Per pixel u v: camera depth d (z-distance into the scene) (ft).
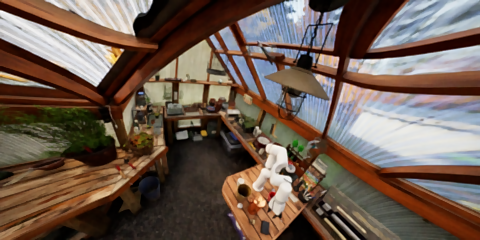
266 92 6.754
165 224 3.900
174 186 5.529
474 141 1.785
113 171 3.100
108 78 2.472
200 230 4.028
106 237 3.443
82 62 1.997
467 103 1.551
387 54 1.480
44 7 1.307
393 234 3.087
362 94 2.132
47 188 2.652
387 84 1.586
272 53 3.606
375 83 1.670
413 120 1.876
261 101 7.420
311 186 4.014
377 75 1.733
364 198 3.319
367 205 3.292
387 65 1.629
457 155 1.974
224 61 8.661
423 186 2.697
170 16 1.580
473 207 2.507
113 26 1.538
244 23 3.759
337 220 2.800
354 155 3.395
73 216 2.478
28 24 1.562
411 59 1.506
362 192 3.338
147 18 1.477
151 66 2.221
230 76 9.565
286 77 1.157
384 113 2.044
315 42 2.278
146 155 4.080
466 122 1.670
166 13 1.517
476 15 1.257
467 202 2.448
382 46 1.557
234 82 10.053
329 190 3.697
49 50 1.833
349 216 2.773
